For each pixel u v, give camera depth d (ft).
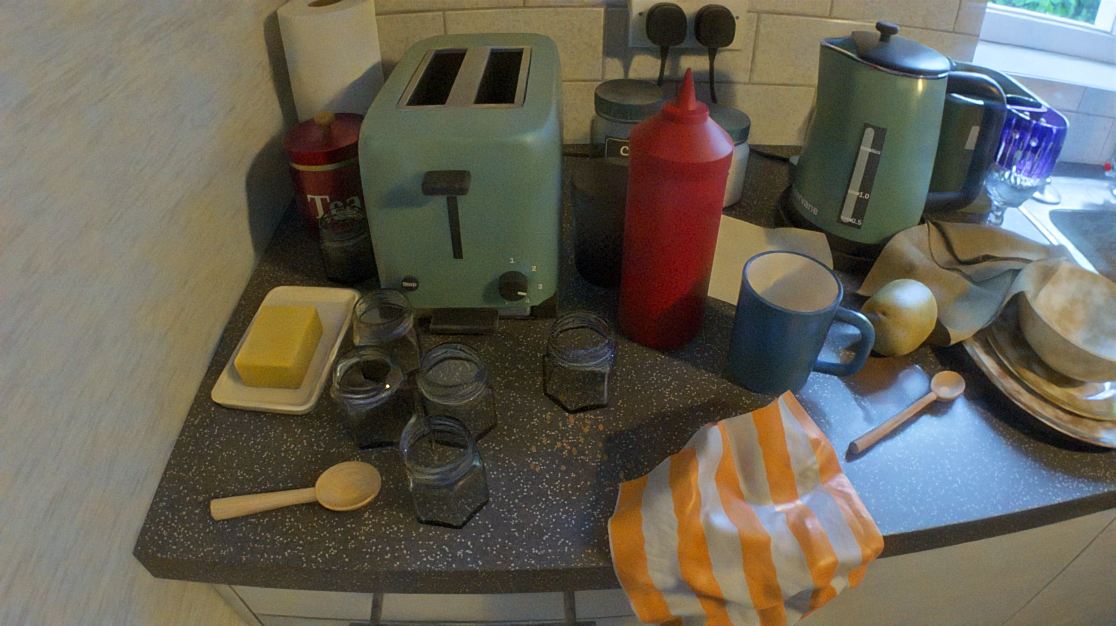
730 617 1.430
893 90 1.807
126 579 1.265
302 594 1.688
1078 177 2.859
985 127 1.918
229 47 1.909
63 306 1.138
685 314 1.795
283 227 2.367
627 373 1.797
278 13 2.097
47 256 1.087
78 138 1.176
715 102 2.639
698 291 1.764
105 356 1.285
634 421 1.665
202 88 1.747
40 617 0.949
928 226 2.285
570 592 1.657
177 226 1.633
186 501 1.427
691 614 1.370
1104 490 1.412
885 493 1.468
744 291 1.620
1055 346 1.602
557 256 1.892
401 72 1.945
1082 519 1.795
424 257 1.774
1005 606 2.252
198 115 1.733
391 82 1.879
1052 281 1.870
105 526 1.218
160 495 1.434
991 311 1.834
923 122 1.850
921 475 1.503
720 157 1.503
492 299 1.869
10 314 0.974
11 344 0.973
